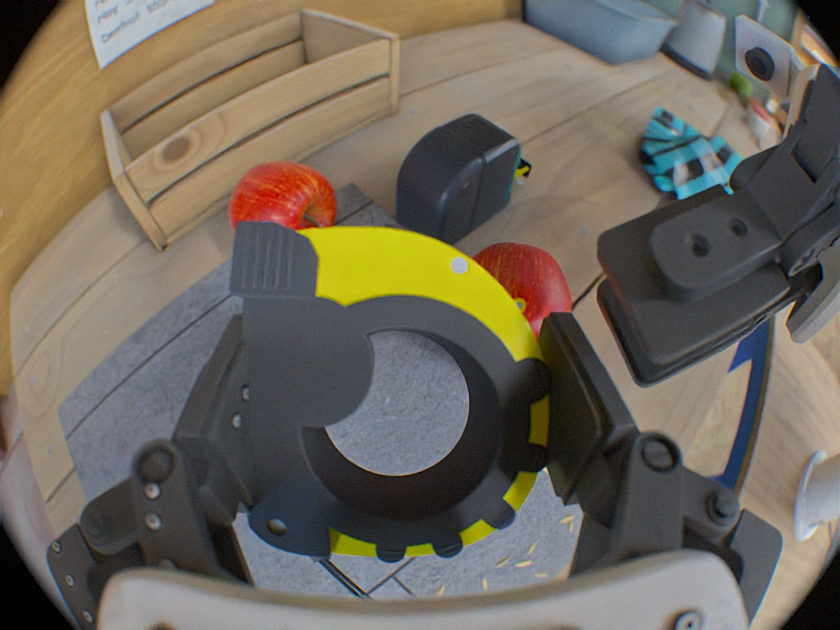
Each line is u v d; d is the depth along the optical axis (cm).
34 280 26.3
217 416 6.2
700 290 6.0
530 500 21.2
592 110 44.0
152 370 23.4
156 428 21.4
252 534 19.0
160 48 27.0
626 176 37.3
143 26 22.5
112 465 19.3
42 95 16.4
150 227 25.7
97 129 27.4
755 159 5.9
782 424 27.3
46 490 16.2
